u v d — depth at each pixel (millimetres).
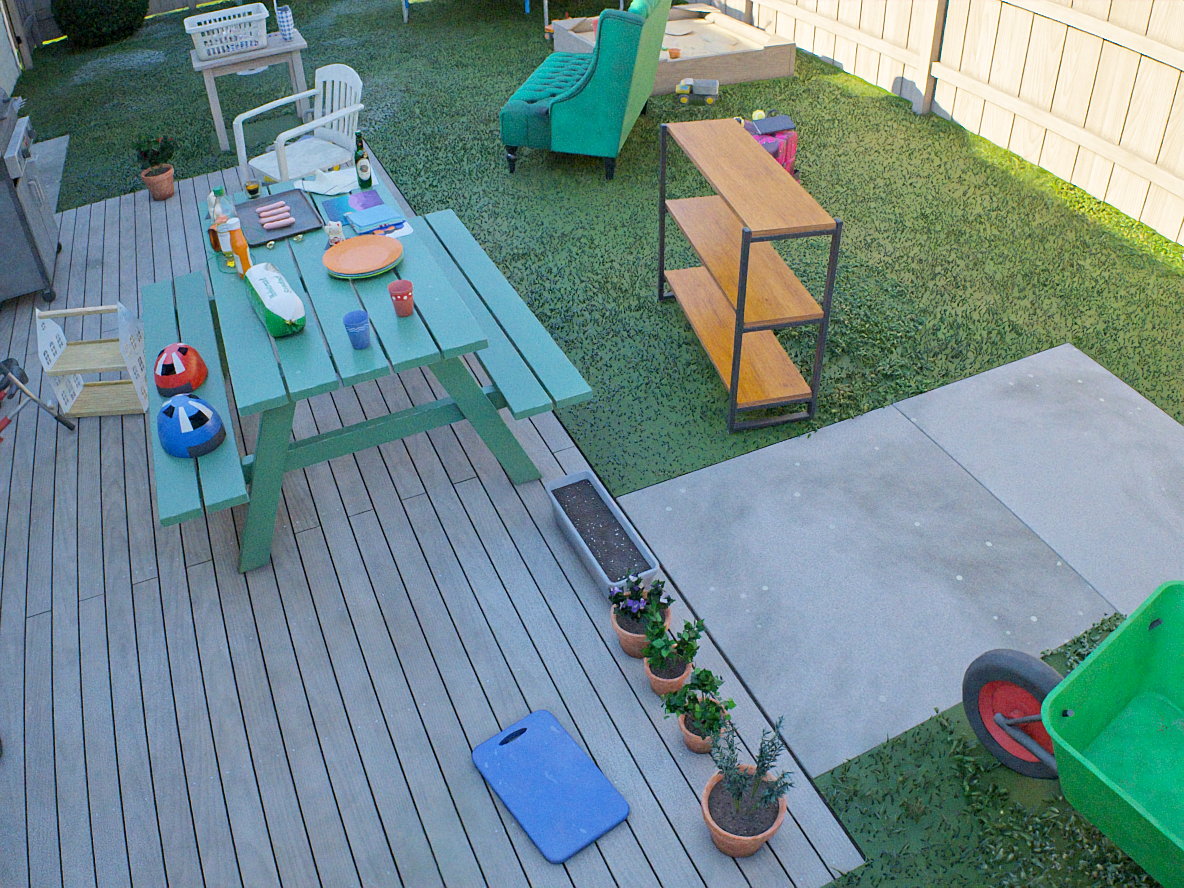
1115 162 4653
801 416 3375
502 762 2306
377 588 2814
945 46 5632
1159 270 4283
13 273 4129
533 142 5049
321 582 2835
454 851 2142
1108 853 2017
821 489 3111
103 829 2158
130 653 2613
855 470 3181
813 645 2602
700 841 2150
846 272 4265
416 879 2084
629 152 5449
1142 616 1902
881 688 2476
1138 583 2719
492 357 3013
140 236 4838
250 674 2559
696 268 4024
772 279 3261
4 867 2051
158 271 4495
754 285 3229
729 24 7106
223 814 2210
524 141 5056
